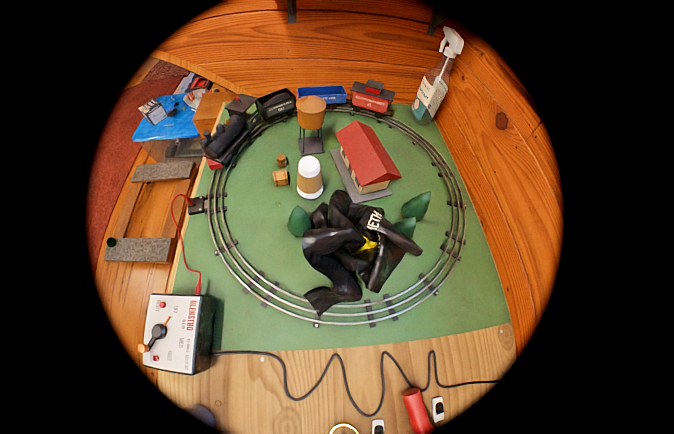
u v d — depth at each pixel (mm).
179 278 411
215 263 432
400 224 417
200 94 1362
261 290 413
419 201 440
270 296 404
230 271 426
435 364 359
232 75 620
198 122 1000
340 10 479
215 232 464
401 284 433
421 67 623
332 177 555
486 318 404
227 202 502
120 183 1369
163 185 1384
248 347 363
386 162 474
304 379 345
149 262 1031
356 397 334
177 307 322
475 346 378
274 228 477
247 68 605
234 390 327
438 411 317
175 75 2085
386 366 360
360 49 574
